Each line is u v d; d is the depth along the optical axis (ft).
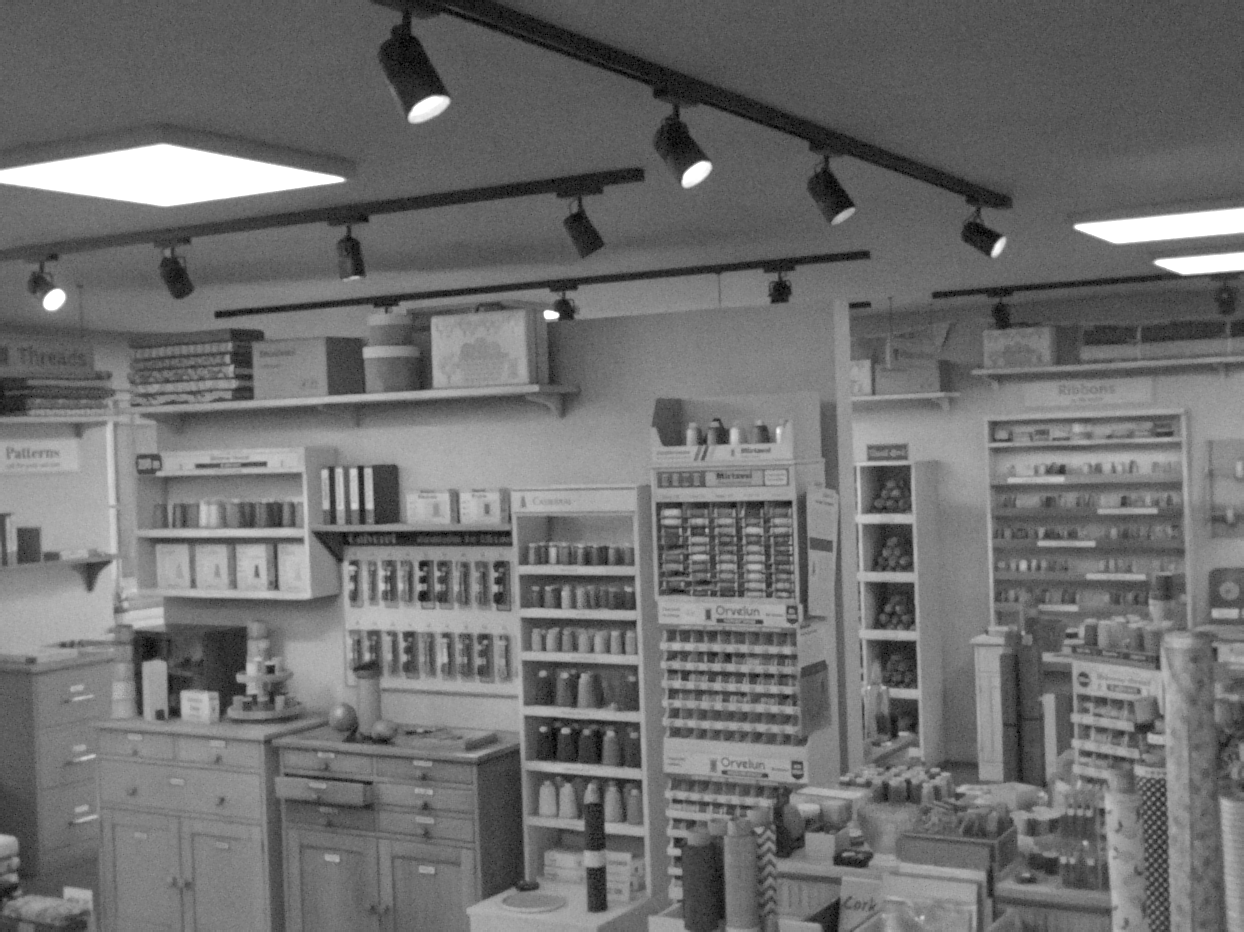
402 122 10.897
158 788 19.382
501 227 16.334
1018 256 20.868
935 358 28.297
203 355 19.682
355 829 18.014
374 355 18.303
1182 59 9.832
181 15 8.064
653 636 17.047
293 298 23.121
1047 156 13.194
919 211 16.237
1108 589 28.450
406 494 18.661
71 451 26.975
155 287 20.967
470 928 17.259
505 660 18.447
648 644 16.951
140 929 19.600
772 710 15.771
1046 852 12.987
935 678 29.650
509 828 17.661
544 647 17.748
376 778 17.830
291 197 13.942
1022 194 15.304
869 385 29.799
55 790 24.187
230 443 20.509
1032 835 13.841
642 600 16.863
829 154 11.764
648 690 16.928
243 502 20.118
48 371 19.962
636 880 17.099
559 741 17.468
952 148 12.658
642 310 27.442
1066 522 28.778
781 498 15.688
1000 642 27.931
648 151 12.317
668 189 14.228
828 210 11.647
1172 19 8.845
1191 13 8.730
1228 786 9.378
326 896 18.254
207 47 8.714
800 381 16.627
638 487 16.845
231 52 8.840
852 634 16.651
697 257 19.672
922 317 30.020
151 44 8.611
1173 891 9.223
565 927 16.112
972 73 10.009
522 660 17.605
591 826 16.377
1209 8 8.638
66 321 25.653
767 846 10.572
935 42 9.174
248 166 11.651
